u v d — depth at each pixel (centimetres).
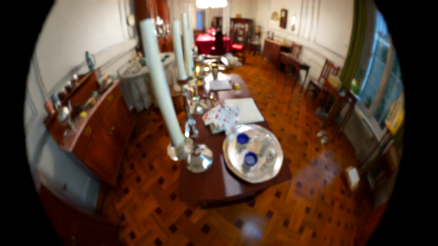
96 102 79.7
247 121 64.9
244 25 467.2
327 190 80.8
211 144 55.5
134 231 63.7
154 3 200.5
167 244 62.6
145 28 7.9
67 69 44.8
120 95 121.6
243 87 94.1
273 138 53.5
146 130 162.5
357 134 100.6
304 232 57.6
